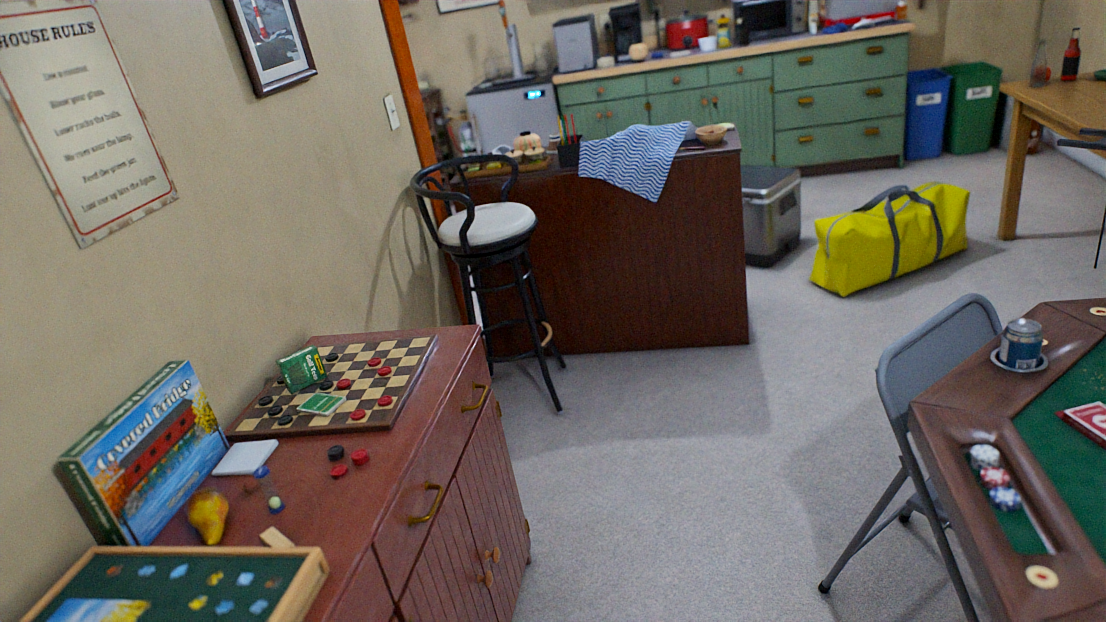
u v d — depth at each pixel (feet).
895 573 6.230
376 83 8.021
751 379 9.224
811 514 7.000
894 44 14.059
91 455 3.765
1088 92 9.560
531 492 7.994
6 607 3.546
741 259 9.405
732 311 9.786
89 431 3.923
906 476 4.882
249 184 5.667
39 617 3.512
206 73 5.264
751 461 7.831
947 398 4.328
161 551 3.772
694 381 9.406
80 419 4.029
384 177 8.051
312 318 6.414
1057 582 3.099
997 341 4.764
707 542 6.908
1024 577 3.149
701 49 15.201
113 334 4.290
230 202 5.426
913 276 10.933
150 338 4.567
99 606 3.500
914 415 4.259
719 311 9.820
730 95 15.039
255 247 5.685
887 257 10.587
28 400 3.735
